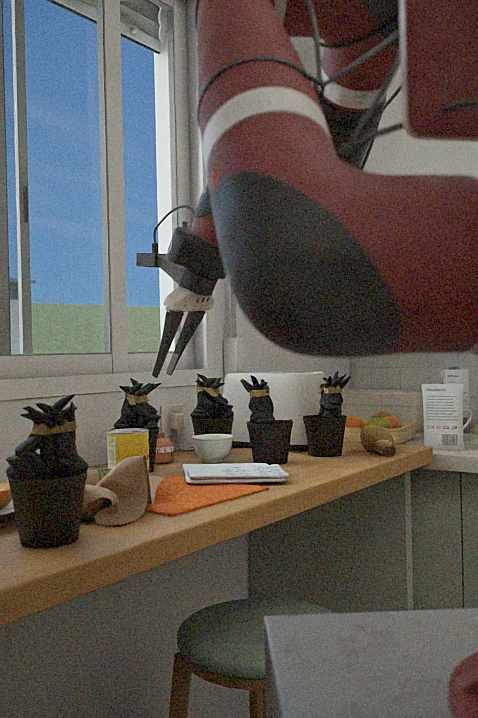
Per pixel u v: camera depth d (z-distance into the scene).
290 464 1.521
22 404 1.424
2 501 1.064
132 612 1.665
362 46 0.779
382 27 0.753
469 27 0.474
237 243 0.494
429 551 1.813
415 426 2.197
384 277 0.462
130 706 1.655
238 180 0.511
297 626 0.647
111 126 1.652
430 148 2.040
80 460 0.925
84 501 1.013
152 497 1.146
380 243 0.462
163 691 1.747
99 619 1.581
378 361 2.508
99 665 1.579
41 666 1.451
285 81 0.562
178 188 1.898
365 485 1.442
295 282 0.462
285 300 0.467
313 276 0.459
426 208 0.476
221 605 1.414
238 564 2.009
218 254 1.121
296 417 1.714
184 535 0.982
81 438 1.547
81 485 0.923
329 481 1.322
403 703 0.502
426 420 1.840
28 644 1.426
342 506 1.860
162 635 1.748
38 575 0.788
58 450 0.895
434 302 0.477
